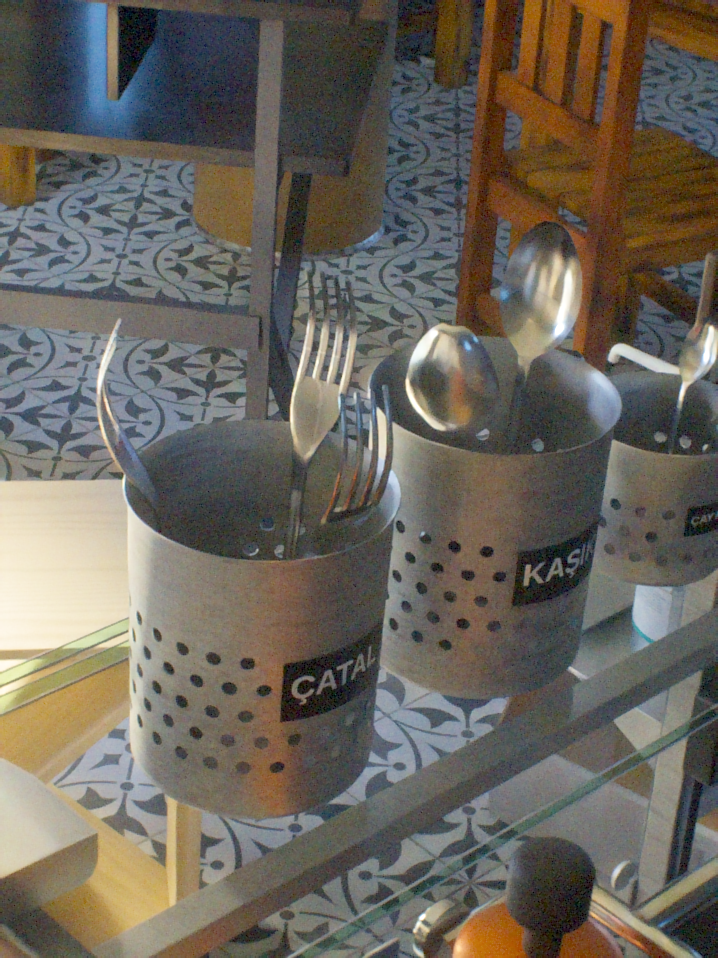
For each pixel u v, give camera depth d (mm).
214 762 861
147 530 788
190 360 3971
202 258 4372
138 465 808
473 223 3764
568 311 923
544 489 864
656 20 3715
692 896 697
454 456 855
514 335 933
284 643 792
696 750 1293
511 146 5034
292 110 3003
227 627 788
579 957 644
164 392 3855
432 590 891
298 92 3068
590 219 3451
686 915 694
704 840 2642
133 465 803
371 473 756
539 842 635
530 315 933
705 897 700
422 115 5178
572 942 650
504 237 4563
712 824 2872
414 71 5452
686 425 1040
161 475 847
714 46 3640
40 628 2133
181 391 3862
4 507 2330
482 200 3745
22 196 4534
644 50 3305
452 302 4263
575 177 3681
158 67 3123
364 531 859
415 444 863
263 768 822
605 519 1047
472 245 3784
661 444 1048
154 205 4595
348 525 778
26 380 3862
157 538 785
